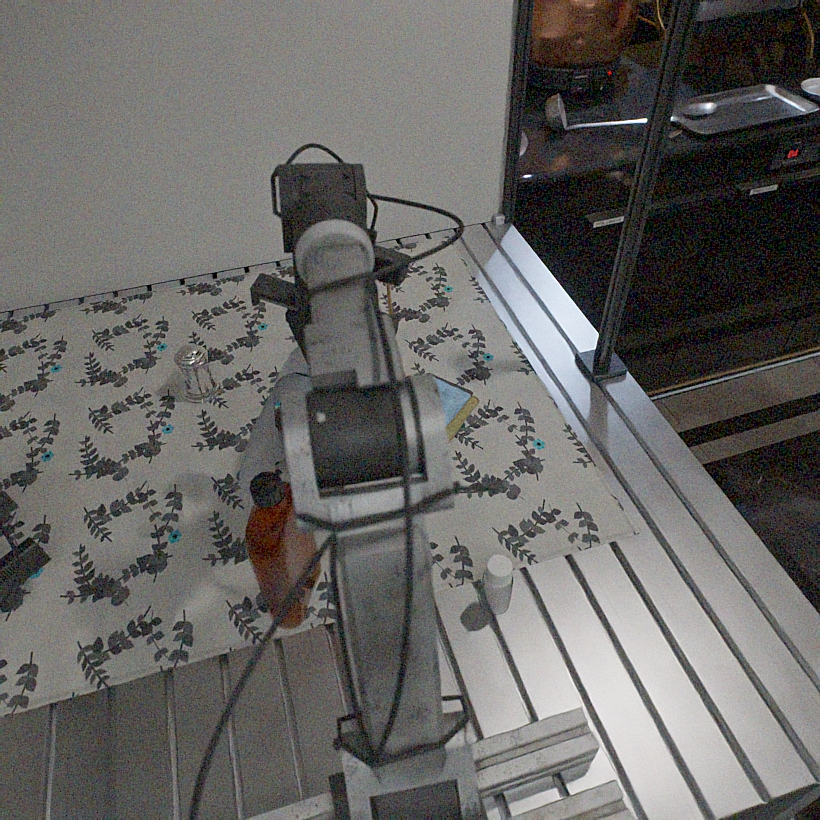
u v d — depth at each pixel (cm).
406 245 132.6
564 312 116.6
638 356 207.2
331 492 38.6
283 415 37.8
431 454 38.3
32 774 67.4
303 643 76.1
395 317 67.0
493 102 120.8
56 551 85.5
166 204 116.4
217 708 71.4
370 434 37.9
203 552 84.8
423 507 37.2
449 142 123.6
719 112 167.9
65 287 121.4
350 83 111.4
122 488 92.2
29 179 107.2
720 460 203.7
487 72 116.8
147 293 123.8
